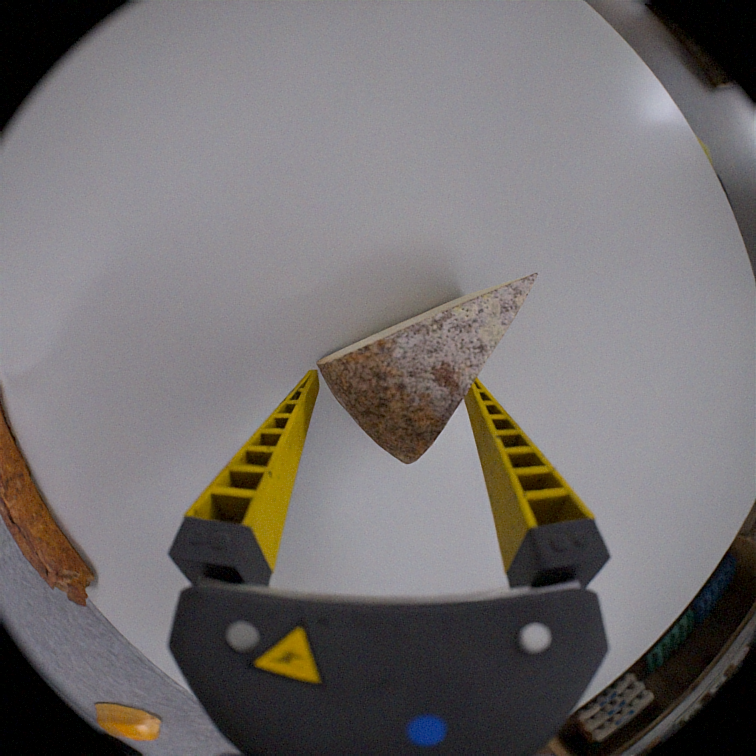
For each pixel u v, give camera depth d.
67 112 0.148
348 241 0.216
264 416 0.216
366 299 0.222
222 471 0.090
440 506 0.244
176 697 0.211
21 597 0.165
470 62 0.218
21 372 0.171
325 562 0.232
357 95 0.206
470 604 0.055
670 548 0.322
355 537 0.234
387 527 0.238
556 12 0.230
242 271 0.205
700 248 0.290
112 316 0.189
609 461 0.274
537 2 0.224
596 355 0.261
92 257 0.180
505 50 0.223
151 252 0.191
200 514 0.078
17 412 0.171
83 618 0.187
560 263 0.247
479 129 0.226
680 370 0.289
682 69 1.290
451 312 0.132
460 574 0.254
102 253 0.182
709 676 0.425
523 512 0.077
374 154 0.213
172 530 0.208
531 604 0.053
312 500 0.226
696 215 0.287
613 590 0.302
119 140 0.171
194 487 0.210
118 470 0.197
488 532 0.255
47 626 0.174
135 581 0.203
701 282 0.292
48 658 0.169
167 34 0.159
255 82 0.189
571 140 0.242
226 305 0.205
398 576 0.243
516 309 0.134
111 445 0.195
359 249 0.218
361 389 0.132
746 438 0.354
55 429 0.182
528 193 0.237
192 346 0.203
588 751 0.696
